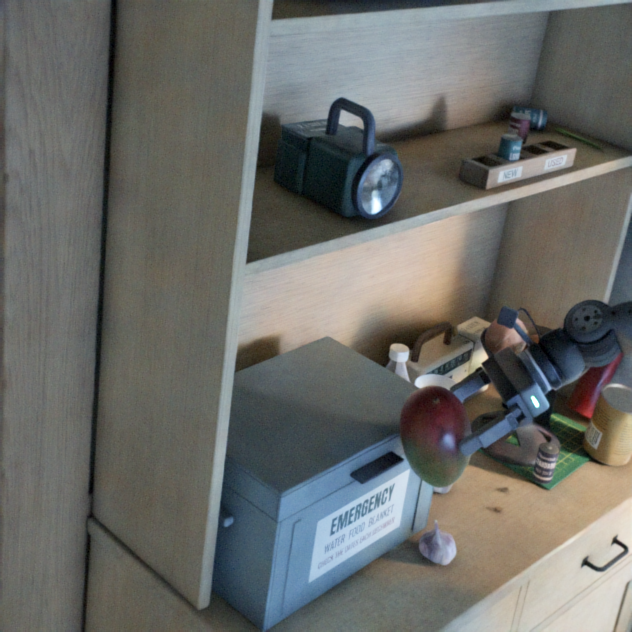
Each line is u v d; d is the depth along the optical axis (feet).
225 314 4.405
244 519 4.845
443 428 4.827
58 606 5.596
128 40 4.478
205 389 4.606
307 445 4.984
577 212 6.891
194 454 4.762
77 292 4.912
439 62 6.142
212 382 4.561
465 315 7.386
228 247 4.303
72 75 4.471
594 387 6.903
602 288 6.878
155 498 5.055
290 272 5.885
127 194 4.710
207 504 4.770
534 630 6.091
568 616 6.400
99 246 4.904
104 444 5.276
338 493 4.977
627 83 6.476
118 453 5.203
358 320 6.508
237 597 5.007
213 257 4.383
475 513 5.954
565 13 6.668
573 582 6.255
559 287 7.100
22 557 5.284
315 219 4.903
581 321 4.866
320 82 5.500
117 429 5.165
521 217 7.195
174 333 4.680
